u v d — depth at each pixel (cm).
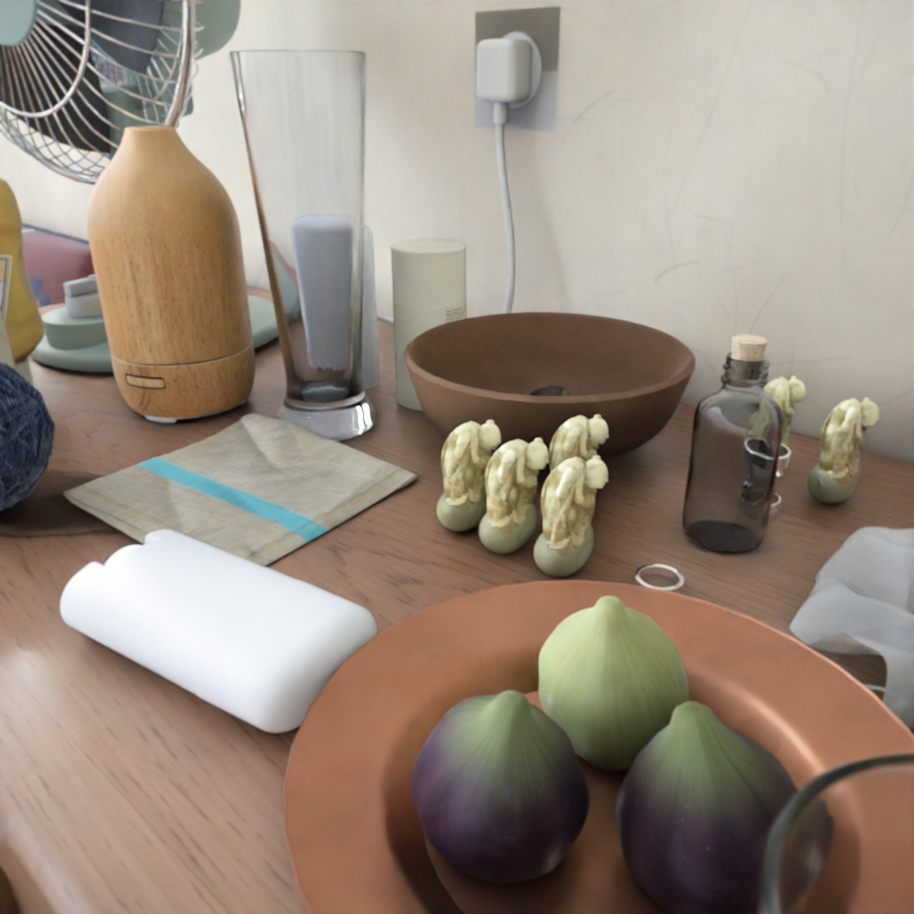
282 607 30.9
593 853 24.6
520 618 32.4
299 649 28.9
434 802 22.7
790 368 53.8
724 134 52.2
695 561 39.8
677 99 53.6
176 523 42.6
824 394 52.9
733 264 54.3
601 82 56.9
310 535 41.9
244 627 30.0
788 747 27.2
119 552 35.2
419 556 40.3
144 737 29.5
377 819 24.1
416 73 67.7
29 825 26.2
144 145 50.5
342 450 49.6
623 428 44.2
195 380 54.0
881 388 50.4
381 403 59.1
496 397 42.8
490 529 39.4
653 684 25.9
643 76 54.7
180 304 51.9
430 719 28.6
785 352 53.8
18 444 41.5
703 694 29.9
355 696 28.2
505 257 67.1
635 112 55.8
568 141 60.0
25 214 129.5
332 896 21.3
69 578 38.9
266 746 29.1
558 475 36.6
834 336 51.4
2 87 61.3
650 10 53.1
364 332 60.1
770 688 28.9
